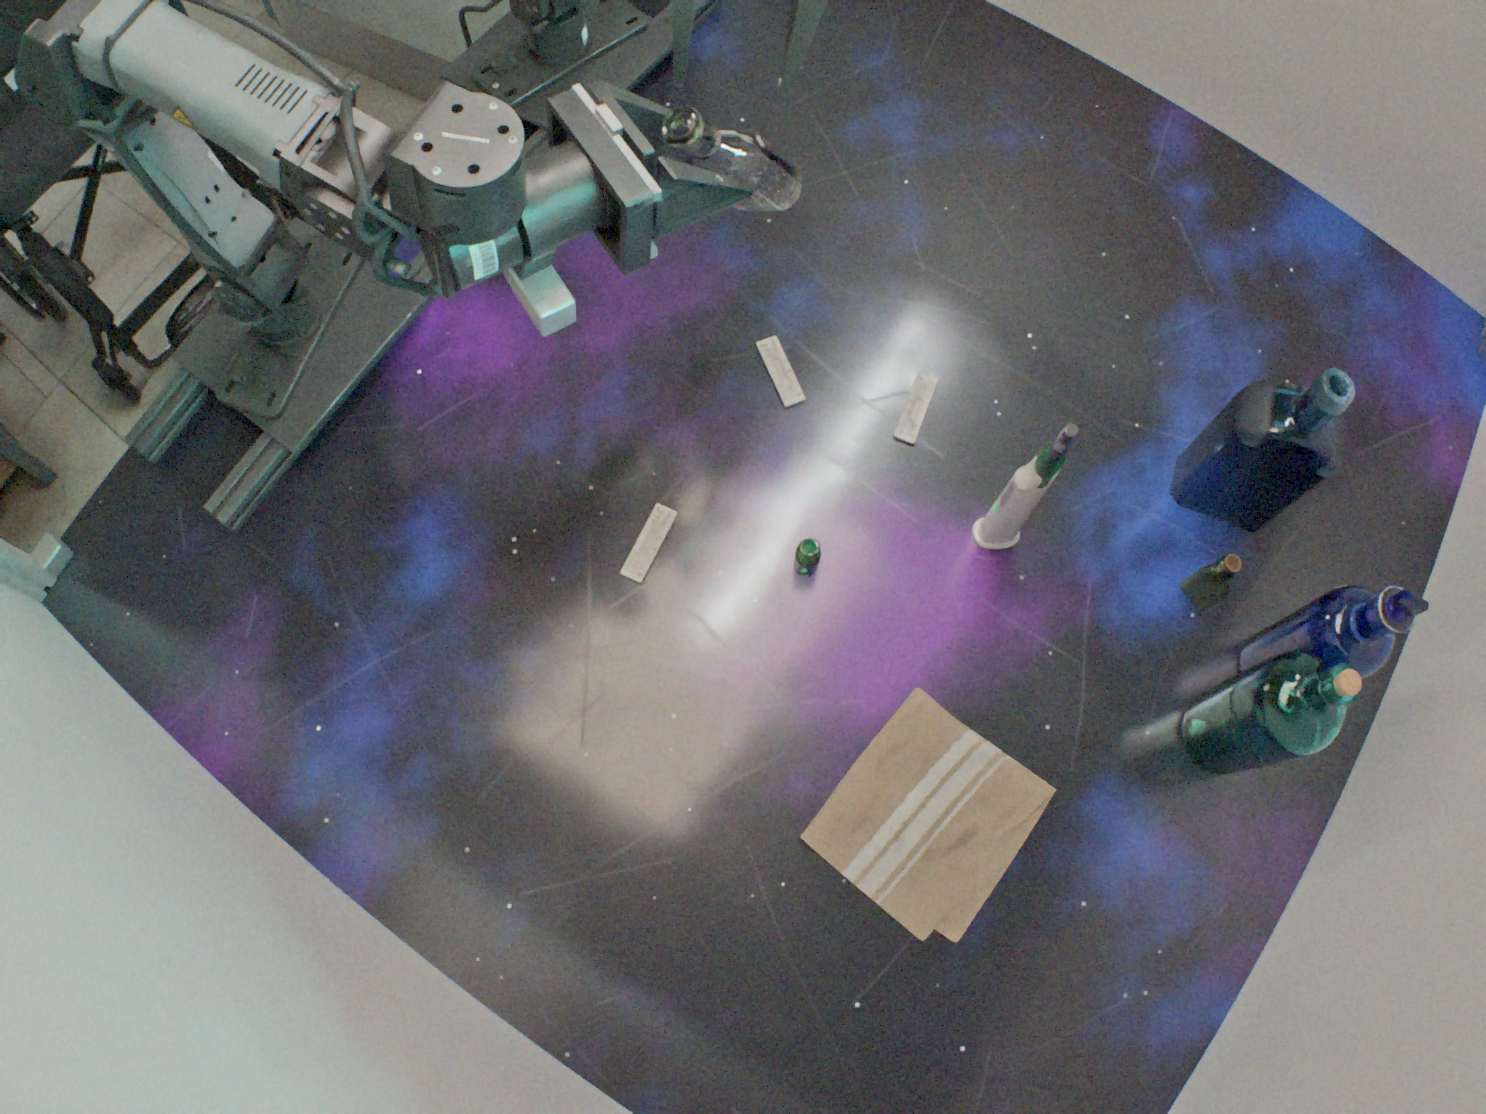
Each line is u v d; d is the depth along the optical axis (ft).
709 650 2.839
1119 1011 2.537
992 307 3.156
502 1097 1.955
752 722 2.781
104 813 1.789
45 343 6.503
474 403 3.063
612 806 2.715
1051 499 2.966
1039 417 3.044
